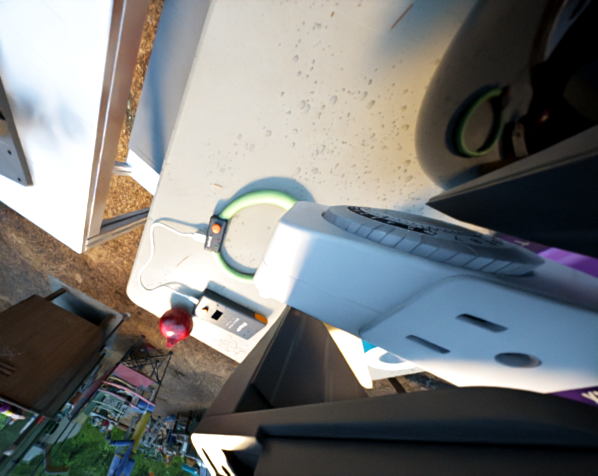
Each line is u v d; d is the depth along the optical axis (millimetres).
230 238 222
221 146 165
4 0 154
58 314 1560
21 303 1468
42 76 181
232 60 130
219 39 126
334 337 157
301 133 145
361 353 160
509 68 64
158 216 230
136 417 6825
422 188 147
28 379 1185
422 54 109
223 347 399
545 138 63
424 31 104
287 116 141
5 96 201
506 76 65
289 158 157
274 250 62
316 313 64
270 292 72
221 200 196
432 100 90
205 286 289
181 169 186
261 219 197
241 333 309
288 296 67
